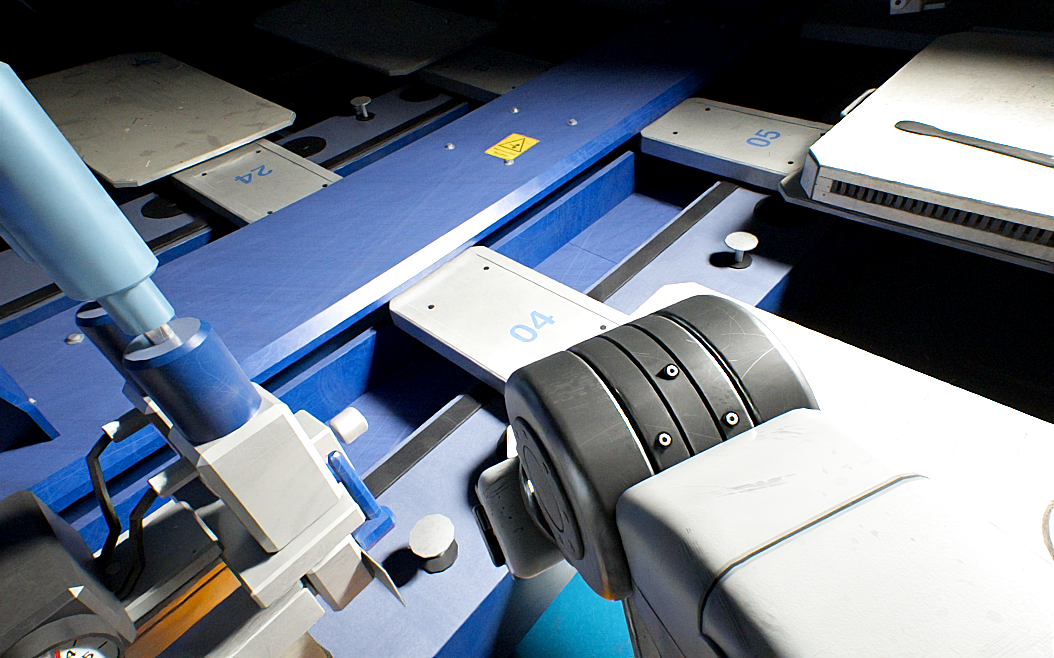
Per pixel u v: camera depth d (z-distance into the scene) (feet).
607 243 4.906
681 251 4.189
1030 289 7.252
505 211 4.224
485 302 3.698
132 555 1.223
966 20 5.642
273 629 1.380
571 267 4.724
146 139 5.455
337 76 13.890
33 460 2.940
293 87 13.604
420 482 3.044
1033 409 5.532
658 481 0.484
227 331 3.465
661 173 5.591
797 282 4.180
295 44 15.491
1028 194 3.147
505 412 3.309
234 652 1.335
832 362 3.000
